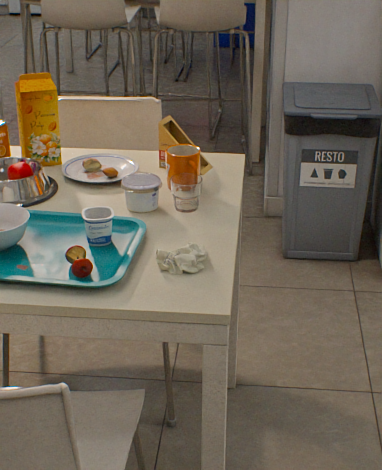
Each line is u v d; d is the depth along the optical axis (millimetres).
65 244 1644
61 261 1578
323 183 2980
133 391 1684
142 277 1531
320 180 2976
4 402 1120
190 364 2525
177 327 1439
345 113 2822
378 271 3066
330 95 2995
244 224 3432
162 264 1543
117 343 2628
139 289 1490
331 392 2400
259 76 3876
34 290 1486
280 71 3219
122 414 1619
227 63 5841
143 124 2371
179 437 2219
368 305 2845
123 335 1457
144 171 2011
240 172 2007
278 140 3353
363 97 2973
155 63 3737
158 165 2048
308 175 2970
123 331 1453
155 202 1793
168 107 4896
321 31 3136
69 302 1448
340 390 2411
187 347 2609
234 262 1585
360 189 2980
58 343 2627
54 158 2037
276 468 2112
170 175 1876
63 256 1597
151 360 2543
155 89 3774
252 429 2250
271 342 2636
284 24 3134
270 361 2541
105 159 2052
